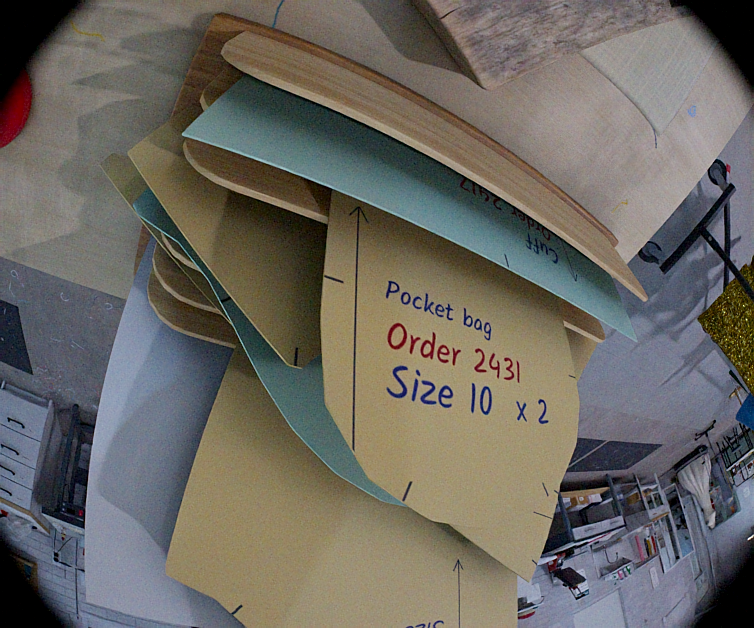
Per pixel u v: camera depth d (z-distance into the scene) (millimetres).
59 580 1434
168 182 144
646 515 4328
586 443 3239
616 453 3778
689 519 6661
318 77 134
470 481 132
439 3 134
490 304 184
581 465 3750
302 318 151
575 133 224
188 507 149
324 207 158
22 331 1379
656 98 198
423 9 149
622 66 183
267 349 161
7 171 165
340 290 140
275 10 152
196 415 190
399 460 121
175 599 137
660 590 4283
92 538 128
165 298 191
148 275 207
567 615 3295
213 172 134
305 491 183
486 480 136
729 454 6969
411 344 146
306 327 150
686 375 2703
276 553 160
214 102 119
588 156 237
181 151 154
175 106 169
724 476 3794
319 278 164
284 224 168
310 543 171
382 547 188
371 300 145
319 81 130
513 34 146
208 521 151
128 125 180
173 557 133
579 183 254
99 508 138
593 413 2765
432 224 149
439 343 154
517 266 171
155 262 175
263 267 152
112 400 167
